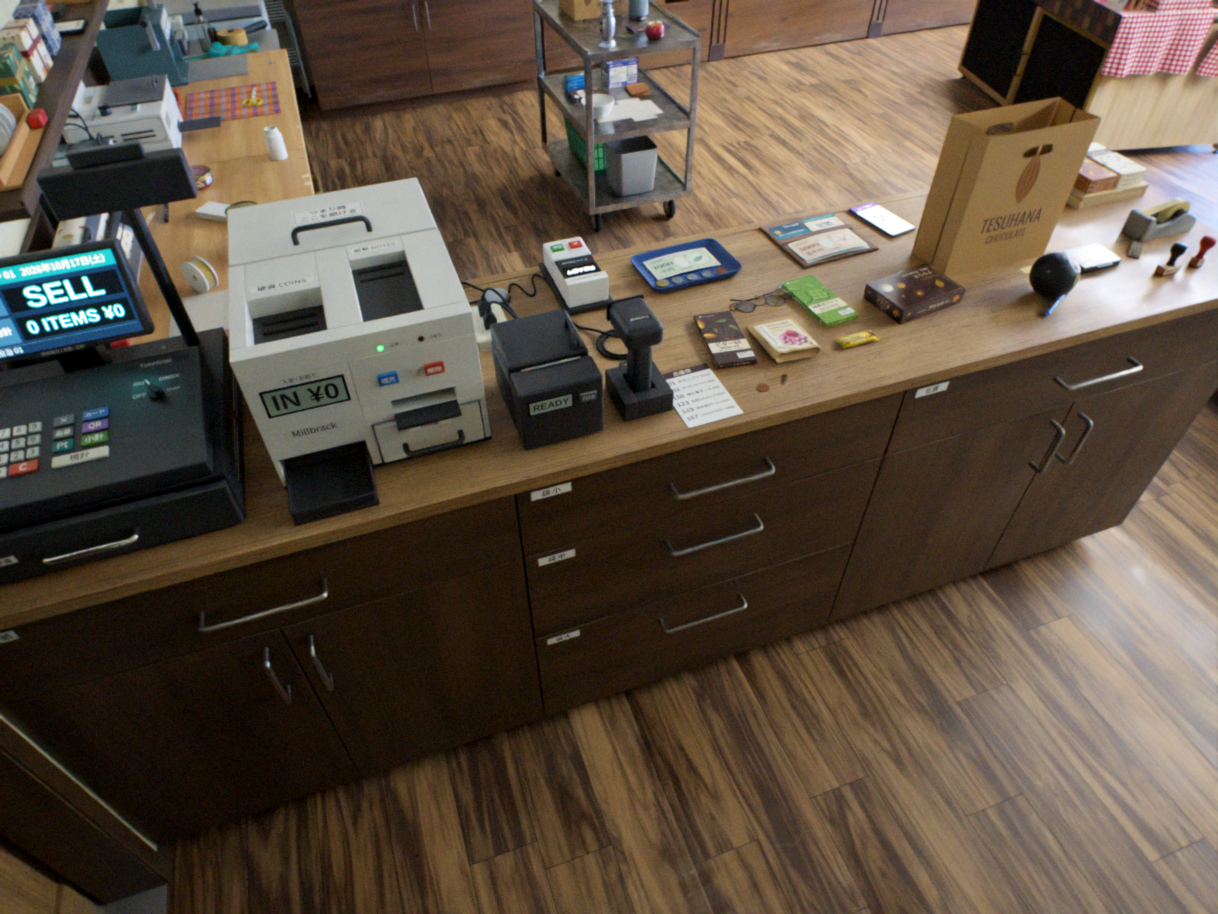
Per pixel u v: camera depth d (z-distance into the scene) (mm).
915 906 1605
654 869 1668
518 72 4706
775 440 1420
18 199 1348
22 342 1169
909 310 1512
